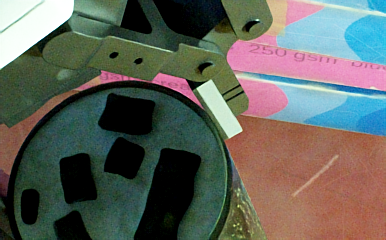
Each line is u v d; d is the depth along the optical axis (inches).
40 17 7.32
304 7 20.77
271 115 26.38
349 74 23.99
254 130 26.84
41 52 11.63
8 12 7.15
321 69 23.98
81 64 12.01
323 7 20.65
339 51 21.95
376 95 24.75
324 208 26.00
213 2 13.34
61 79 12.59
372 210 25.98
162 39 12.67
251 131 26.83
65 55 11.79
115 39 12.07
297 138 26.75
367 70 23.72
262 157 26.55
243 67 24.43
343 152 26.60
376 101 24.91
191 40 13.10
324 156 26.56
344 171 26.39
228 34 13.43
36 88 12.54
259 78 24.93
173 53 12.66
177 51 12.97
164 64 12.75
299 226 25.81
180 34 13.03
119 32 12.17
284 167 26.44
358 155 26.57
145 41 12.39
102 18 12.10
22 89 12.45
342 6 20.52
